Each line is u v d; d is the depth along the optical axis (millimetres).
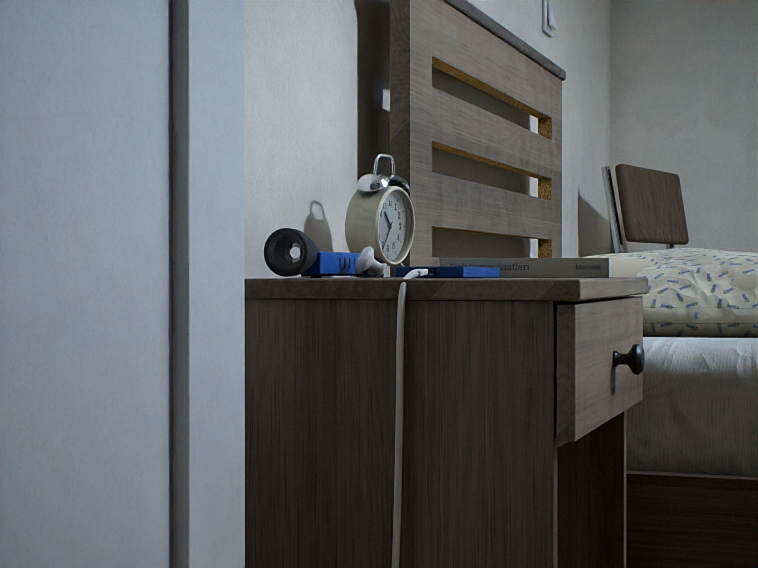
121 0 915
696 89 3624
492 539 1247
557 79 2674
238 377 1073
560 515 1641
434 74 2128
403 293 1262
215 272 1031
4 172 781
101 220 890
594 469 1626
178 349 989
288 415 1316
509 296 1234
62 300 842
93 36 879
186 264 987
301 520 1312
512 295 1233
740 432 1677
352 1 1776
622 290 1438
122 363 918
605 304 1372
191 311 990
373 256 1465
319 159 1666
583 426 1259
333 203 1712
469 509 1254
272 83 1530
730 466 1681
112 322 904
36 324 814
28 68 805
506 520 1242
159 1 970
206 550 1016
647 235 3212
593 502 1627
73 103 855
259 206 1496
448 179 1947
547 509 1229
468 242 2320
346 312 1294
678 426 1703
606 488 1621
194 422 995
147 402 953
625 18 3688
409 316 1273
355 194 1625
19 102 796
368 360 1287
